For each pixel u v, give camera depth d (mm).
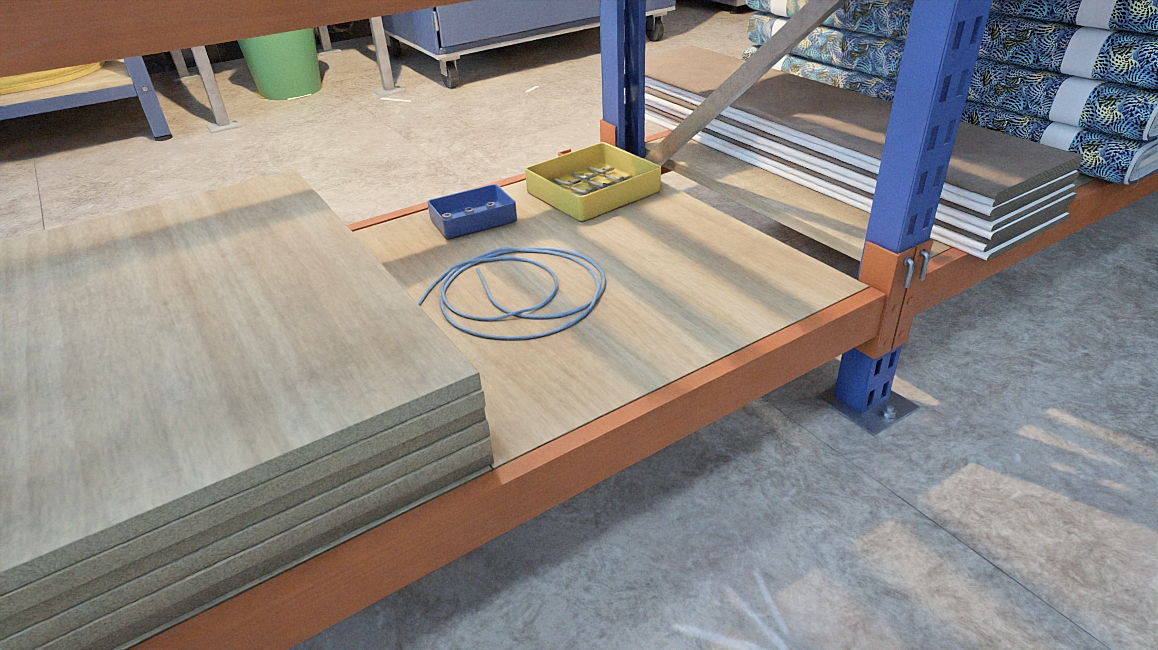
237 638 558
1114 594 747
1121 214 1387
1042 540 802
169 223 857
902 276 856
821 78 1388
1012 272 1242
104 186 1727
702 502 864
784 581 773
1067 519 824
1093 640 709
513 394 744
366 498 595
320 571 578
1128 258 1260
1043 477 874
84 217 1592
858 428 954
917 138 765
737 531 828
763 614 743
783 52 901
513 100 2119
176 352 645
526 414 719
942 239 946
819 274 905
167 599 536
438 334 649
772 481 886
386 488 602
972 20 710
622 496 877
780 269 919
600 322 842
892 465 899
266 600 560
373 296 706
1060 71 1061
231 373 617
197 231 837
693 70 1317
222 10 368
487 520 654
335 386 596
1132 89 1009
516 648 725
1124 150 1024
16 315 707
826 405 993
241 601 560
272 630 573
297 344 647
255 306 701
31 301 727
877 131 1036
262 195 911
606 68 1182
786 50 899
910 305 899
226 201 901
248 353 639
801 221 1022
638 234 1012
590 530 838
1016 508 839
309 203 886
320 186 1676
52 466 536
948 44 706
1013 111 1129
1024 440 924
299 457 544
